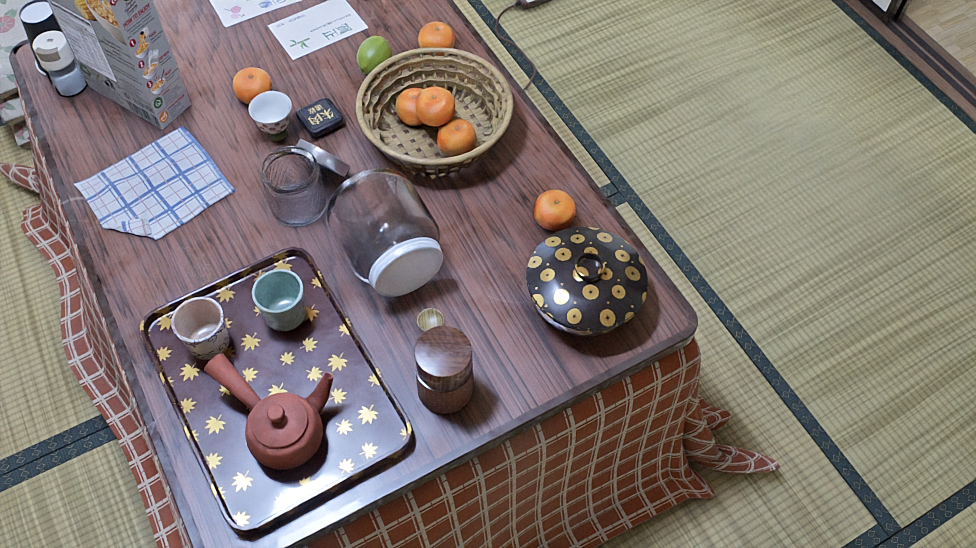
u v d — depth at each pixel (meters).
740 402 1.813
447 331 1.197
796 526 1.680
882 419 1.799
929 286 1.969
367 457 1.222
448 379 1.170
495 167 1.501
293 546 1.170
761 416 1.798
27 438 1.740
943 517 1.692
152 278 1.373
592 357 1.317
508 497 1.409
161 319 1.329
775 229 2.042
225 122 1.542
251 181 1.475
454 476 1.278
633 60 2.317
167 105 1.510
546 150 1.522
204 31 1.659
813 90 2.275
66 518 1.658
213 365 1.202
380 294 1.312
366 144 1.522
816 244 2.023
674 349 1.347
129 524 1.656
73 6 1.371
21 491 1.683
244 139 1.523
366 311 1.350
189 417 1.247
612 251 1.316
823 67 2.320
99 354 1.760
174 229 1.422
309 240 1.416
